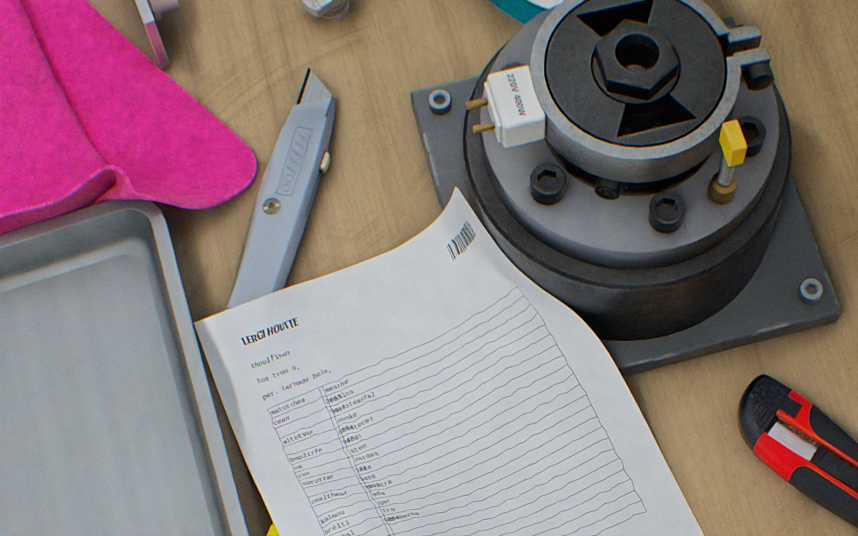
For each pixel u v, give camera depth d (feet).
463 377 2.996
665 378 3.032
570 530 2.941
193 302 3.058
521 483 2.969
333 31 3.220
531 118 2.607
